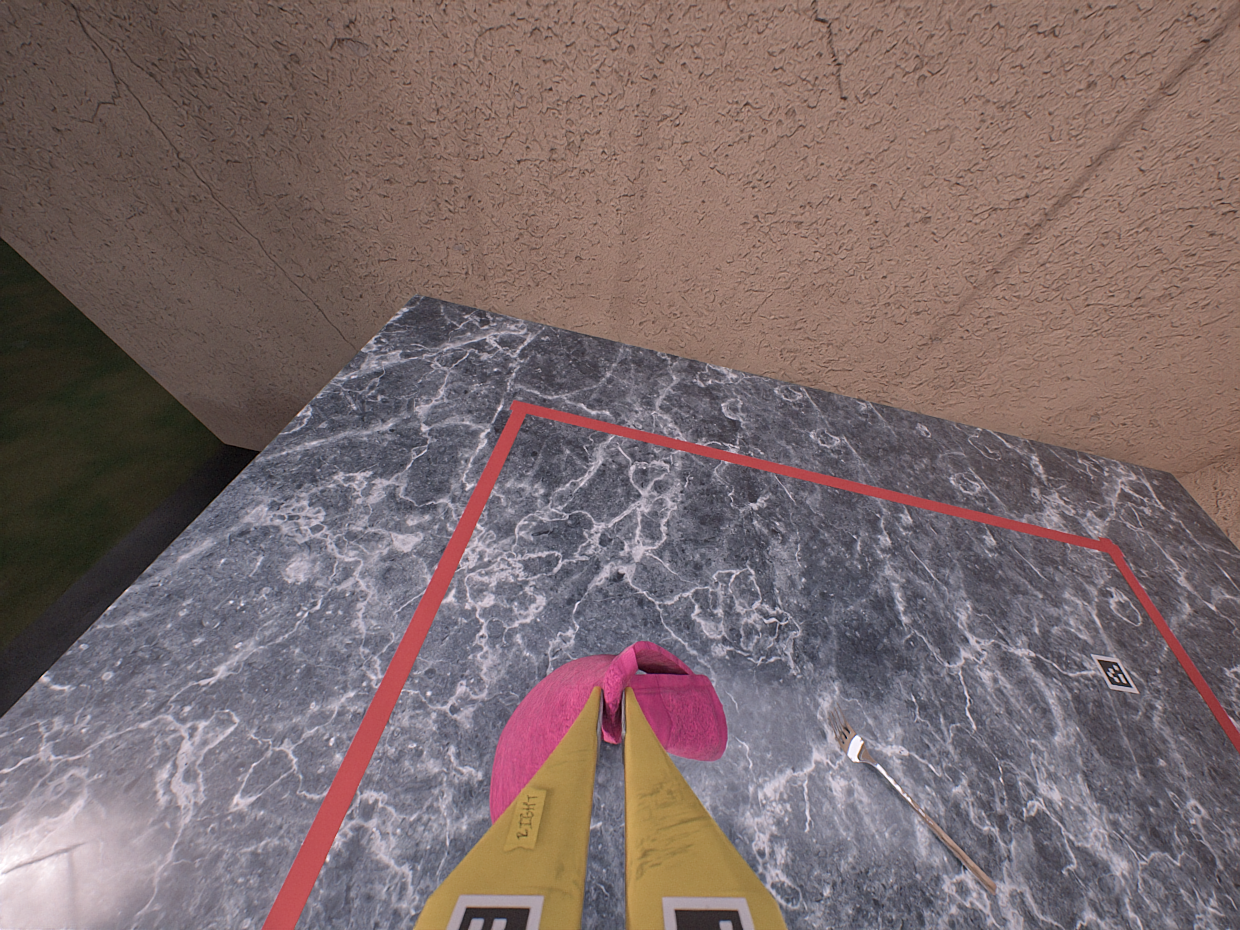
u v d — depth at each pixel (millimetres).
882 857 364
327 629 401
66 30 575
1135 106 461
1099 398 758
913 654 485
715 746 219
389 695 377
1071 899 368
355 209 711
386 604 424
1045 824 400
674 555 514
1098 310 638
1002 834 389
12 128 700
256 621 395
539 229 685
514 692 395
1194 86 442
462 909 78
